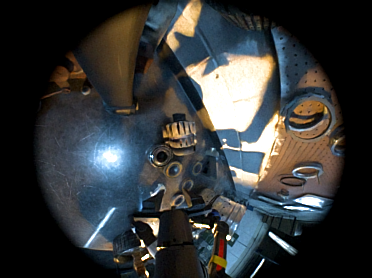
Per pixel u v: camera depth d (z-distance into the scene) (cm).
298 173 23.8
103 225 16.4
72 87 9.0
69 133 11.3
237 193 180.2
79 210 11.5
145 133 28.2
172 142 27.2
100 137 18.1
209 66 21.8
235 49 13.2
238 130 39.1
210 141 59.6
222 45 13.8
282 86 12.2
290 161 25.3
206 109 40.3
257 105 23.3
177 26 12.1
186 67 26.3
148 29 6.3
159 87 28.5
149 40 8.6
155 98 28.4
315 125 9.8
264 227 215.7
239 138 42.9
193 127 27.5
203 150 54.8
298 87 9.2
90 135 15.9
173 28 13.0
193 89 33.4
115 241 16.4
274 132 25.7
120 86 6.5
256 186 71.0
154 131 30.5
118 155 22.5
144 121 27.3
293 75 8.3
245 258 143.2
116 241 16.3
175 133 26.3
